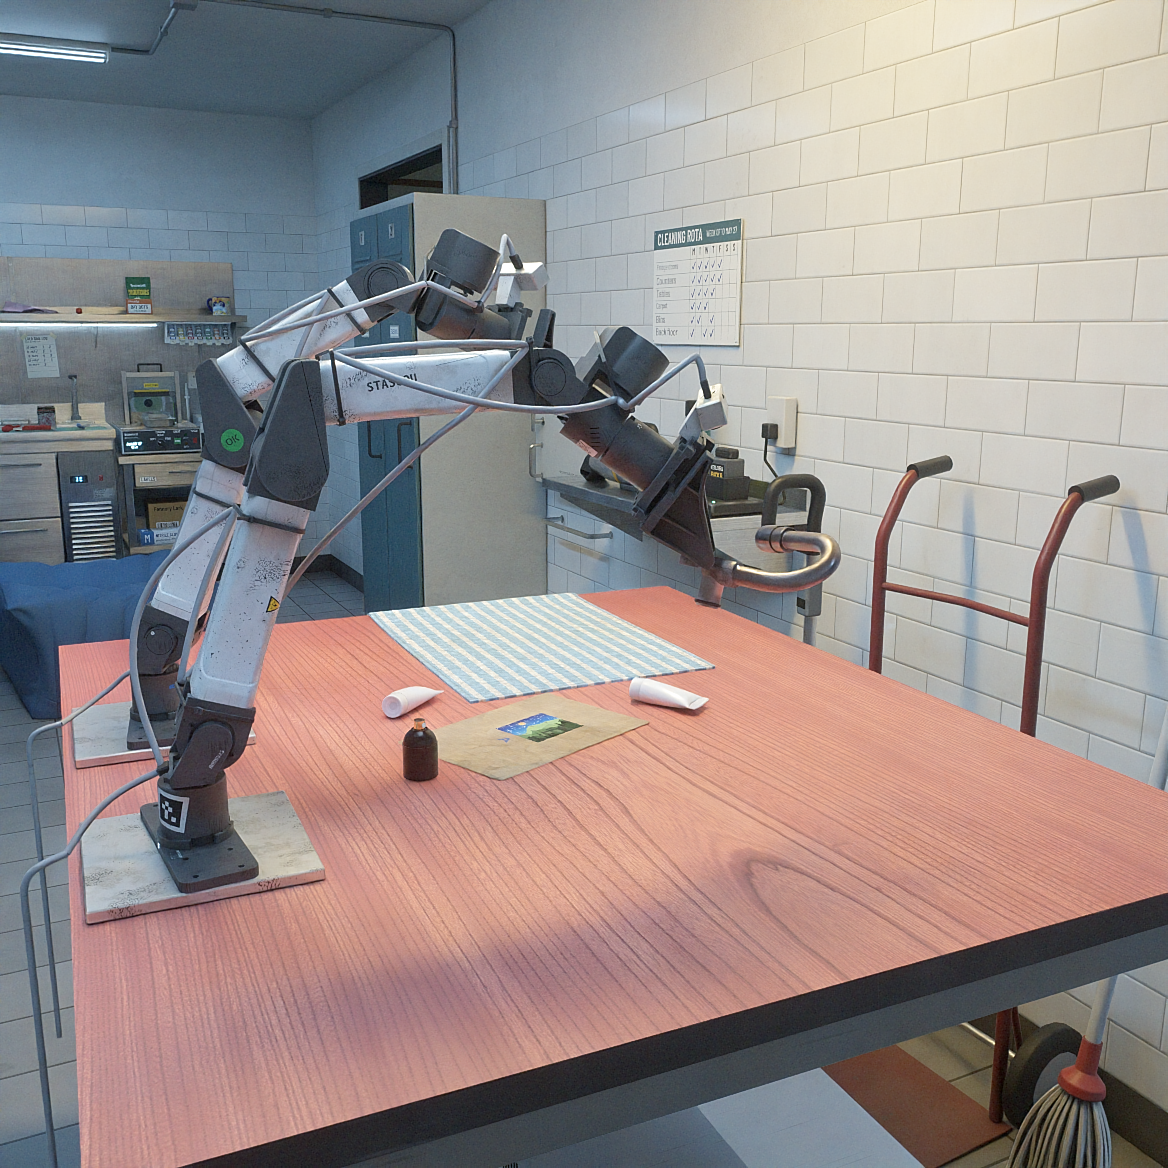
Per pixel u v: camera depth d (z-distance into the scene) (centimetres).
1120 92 183.8
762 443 279.8
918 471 212.8
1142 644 189.6
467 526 383.5
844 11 239.5
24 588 418.7
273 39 452.3
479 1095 77.6
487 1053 80.6
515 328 139.5
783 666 174.1
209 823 107.7
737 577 116.5
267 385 135.1
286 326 127.4
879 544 212.5
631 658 176.7
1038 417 204.4
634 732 145.3
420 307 135.3
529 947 94.5
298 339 133.7
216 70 506.5
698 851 112.1
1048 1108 182.6
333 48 466.5
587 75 341.6
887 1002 92.0
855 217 242.4
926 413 229.1
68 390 597.4
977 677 223.4
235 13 415.4
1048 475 203.6
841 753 138.2
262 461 101.1
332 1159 73.9
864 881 106.0
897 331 234.3
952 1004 96.7
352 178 566.6
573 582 382.8
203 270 615.4
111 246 593.9
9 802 344.6
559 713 152.1
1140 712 191.2
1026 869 108.5
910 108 225.3
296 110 597.9
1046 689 208.4
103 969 91.1
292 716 151.0
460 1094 76.9
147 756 135.5
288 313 131.6
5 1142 200.4
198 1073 78.4
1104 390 191.6
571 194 358.0
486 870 108.0
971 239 214.4
